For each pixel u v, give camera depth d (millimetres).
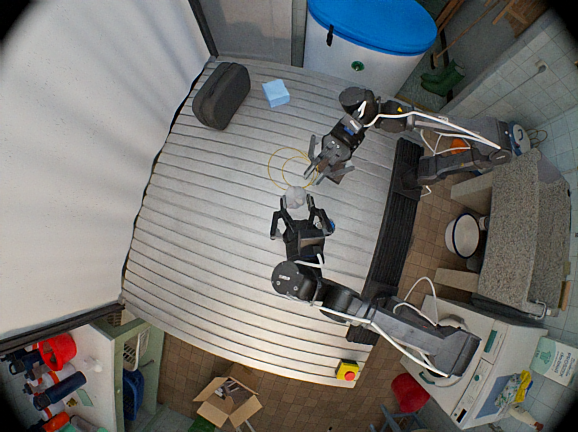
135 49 433
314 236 348
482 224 1359
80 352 550
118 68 410
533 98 754
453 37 1436
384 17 734
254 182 766
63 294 418
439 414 1079
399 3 754
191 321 715
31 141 245
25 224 271
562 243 618
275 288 348
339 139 468
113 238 633
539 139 906
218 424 1046
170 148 781
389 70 945
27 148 239
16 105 174
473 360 712
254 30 1097
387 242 706
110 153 520
